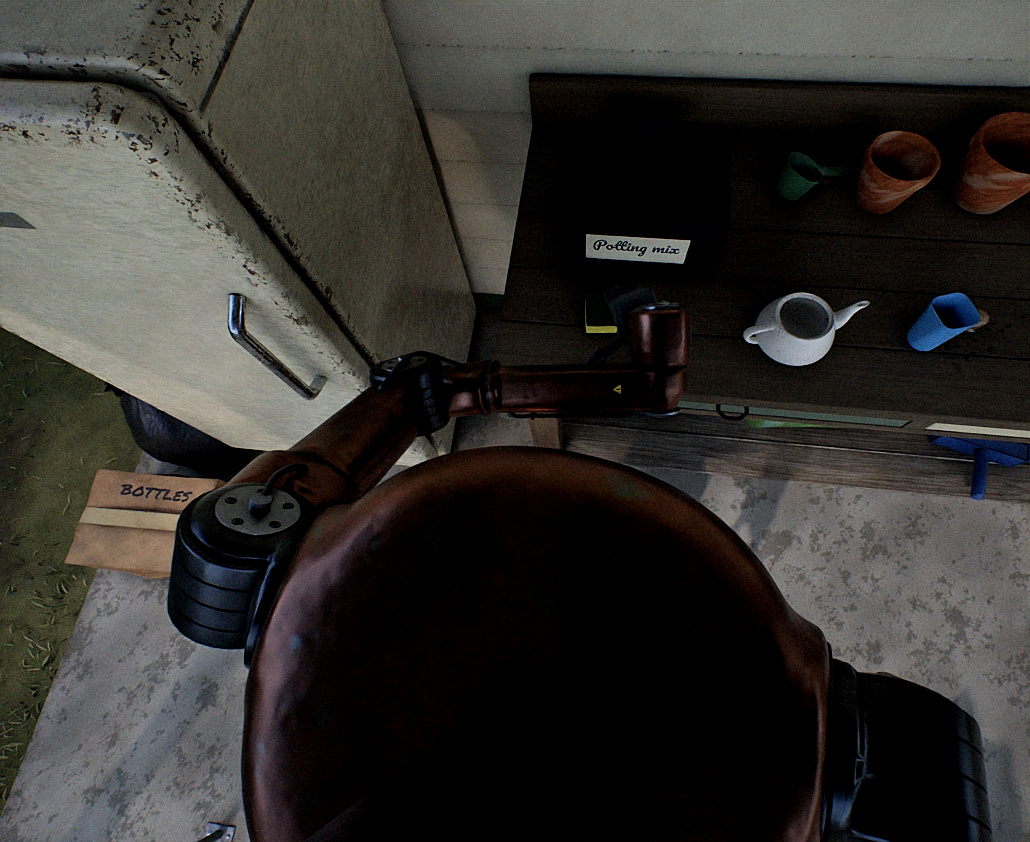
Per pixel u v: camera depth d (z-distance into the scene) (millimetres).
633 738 318
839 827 337
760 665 332
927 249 1068
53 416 2006
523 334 1055
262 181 704
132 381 1208
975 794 341
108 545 1641
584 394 739
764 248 1091
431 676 336
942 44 1005
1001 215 1086
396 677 337
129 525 1652
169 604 436
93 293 835
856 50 1032
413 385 749
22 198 633
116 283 796
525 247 1126
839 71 1082
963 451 1554
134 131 529
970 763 351
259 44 675
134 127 528
